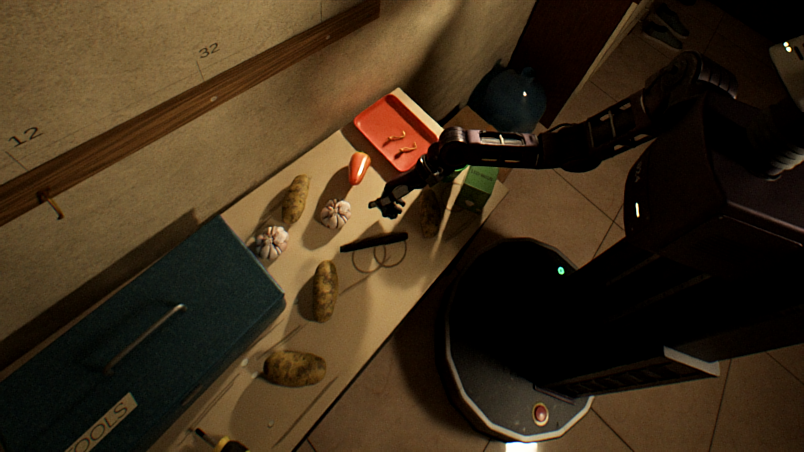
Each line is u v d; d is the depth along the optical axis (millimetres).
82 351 555
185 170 674
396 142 1015
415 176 835
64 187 488
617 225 1787
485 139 857
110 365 533
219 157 725
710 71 639
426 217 879
